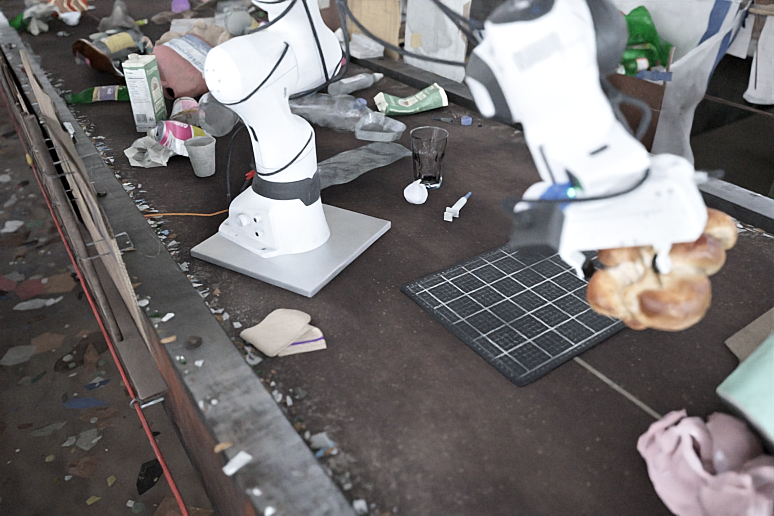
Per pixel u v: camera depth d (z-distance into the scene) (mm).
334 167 1503
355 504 689
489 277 1081
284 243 1118
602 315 985
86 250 969
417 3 2126
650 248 693
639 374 871
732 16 2557
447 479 720
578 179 566
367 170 1487
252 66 922
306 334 949
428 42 2129
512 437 774
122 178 1456
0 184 3406
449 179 1440
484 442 768
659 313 631
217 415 762
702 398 829
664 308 627
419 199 1310
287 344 925
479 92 656
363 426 792
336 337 946
